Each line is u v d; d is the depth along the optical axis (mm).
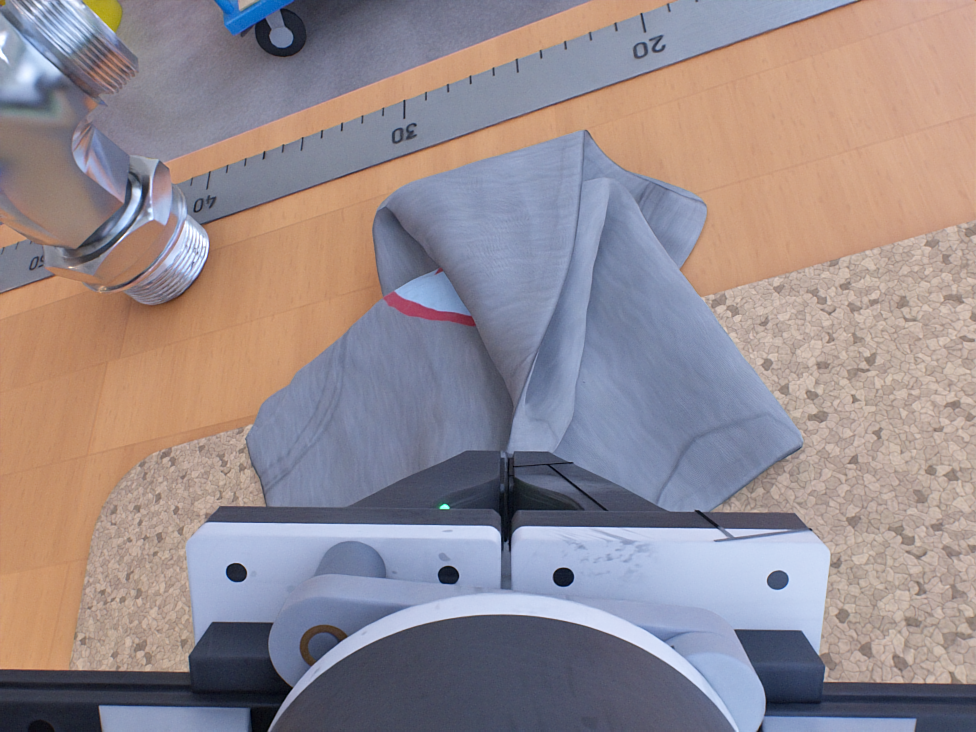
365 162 304
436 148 294
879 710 95
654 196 235
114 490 276
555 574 102
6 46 228
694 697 72
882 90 229
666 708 66
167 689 99
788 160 231
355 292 277
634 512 109
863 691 99
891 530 175
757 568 101
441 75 311
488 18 1685
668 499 192
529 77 289
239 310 297
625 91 269
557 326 211
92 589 260
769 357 204
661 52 269
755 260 221
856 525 178
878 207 214
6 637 270
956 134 214
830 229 216
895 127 222
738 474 187
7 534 292
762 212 227
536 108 281
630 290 219
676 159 248
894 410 186
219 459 263
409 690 64
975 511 170
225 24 1746
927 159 214
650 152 253
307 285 288
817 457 188
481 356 221
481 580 102
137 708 95
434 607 76
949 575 167
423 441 215
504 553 191
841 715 94
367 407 238
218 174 339
